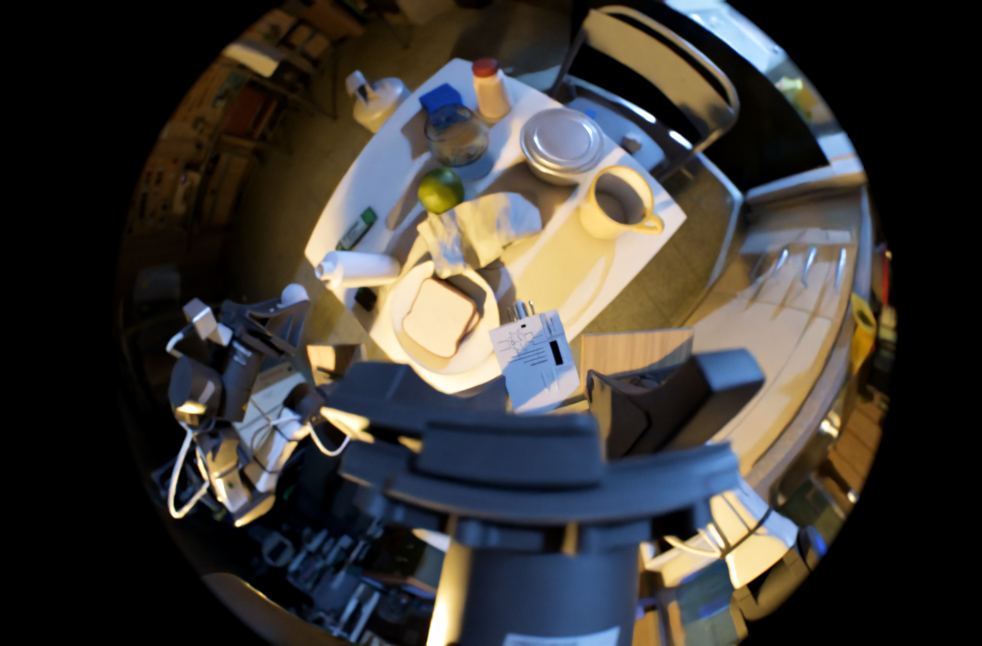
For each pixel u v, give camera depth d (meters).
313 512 2.673
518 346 0.137
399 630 0.602
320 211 1.149
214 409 0.102
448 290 0.338
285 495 2.002
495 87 0.216
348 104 0.924
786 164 0.273
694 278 0.919
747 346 0.457
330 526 2.684
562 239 0.325
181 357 0.070
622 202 0.284
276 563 1.164
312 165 1.077
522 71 0.772
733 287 0.649
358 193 0.354
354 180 0.348
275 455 0.247
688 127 0.606
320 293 1.285
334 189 1.099
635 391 0.077
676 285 0.948
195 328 0.085
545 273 0.341
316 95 0.901
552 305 0.351
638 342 0.329
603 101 0.454
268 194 1.194
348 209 0.364
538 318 0.134
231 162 0.846
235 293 1.575
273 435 0.260
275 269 1.335
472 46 0.731
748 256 0.625
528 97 0.269
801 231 0.317
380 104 0.405
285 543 1.660
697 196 0.809
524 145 0.249
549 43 0.667
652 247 0.303
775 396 0.282
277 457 0.249
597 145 0.228
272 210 1.220
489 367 0.391
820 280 0.216
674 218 0.284
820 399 0.133
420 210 0.346
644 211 0.224
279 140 1.049
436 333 0.358
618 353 0.338
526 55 0.726
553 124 0.229
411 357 0.389
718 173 0.732
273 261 1.323
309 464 1.960
